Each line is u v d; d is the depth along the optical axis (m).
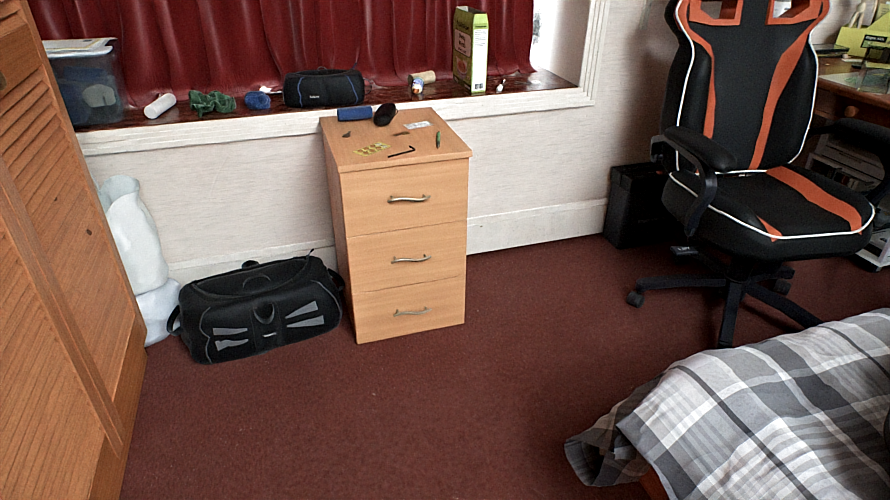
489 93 2.014
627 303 2.052
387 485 1.404
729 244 1.598
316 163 1.948
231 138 1.794
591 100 2.126
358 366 1.767
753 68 1.810
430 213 1.668
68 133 1.347
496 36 2.244
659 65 2.161
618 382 1.711
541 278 2.188
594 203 2.406
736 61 1.796
